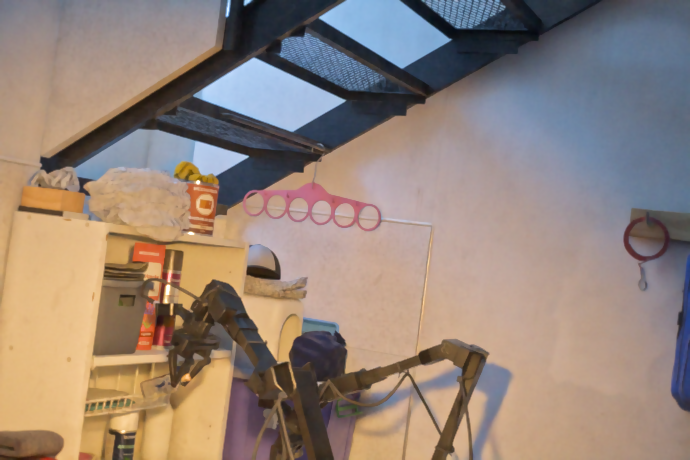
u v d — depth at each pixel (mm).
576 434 2522
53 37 2274
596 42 2581
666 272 2463
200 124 2534
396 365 2060
